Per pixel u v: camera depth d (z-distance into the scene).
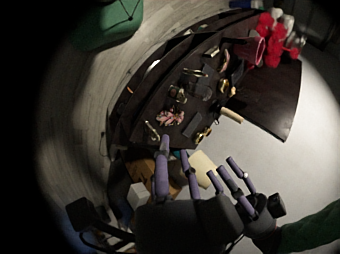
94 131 0.361
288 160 0.470
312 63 0.439
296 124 0.489
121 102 0.320
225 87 0.425
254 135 0.586
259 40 0.184
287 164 0.467
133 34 0.232
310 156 0.402
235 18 0.252
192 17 0.377
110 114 0.301
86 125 0.285
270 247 0.059
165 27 0.339
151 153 0.833
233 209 0.057
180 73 0.198
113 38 0.139
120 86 0.348
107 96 0.361
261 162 0.535
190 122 0.365
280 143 0.514
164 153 0.090
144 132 0.211
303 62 0.496
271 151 0.527
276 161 0.501
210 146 0.666
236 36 0.237
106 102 0.374
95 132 0.371
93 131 0.353
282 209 0.078
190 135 0.445
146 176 0.595
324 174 0.305
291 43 0.305
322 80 0.385
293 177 0.428
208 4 0.298
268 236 0.073
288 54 0.428
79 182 0.245
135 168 0.654
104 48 0.155
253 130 0.595
